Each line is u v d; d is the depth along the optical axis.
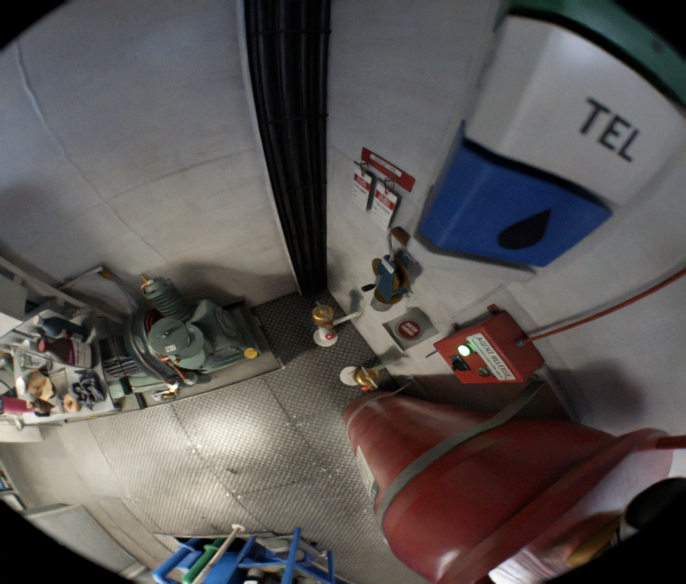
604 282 0.190
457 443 0.251
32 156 0.207
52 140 0.221
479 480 0.146
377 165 0.491
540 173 0.103
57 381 0.435
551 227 0.126
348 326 1.575
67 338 0.446
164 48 0.190
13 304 0.288
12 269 0.314
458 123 0.164
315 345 1.490
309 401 1.274
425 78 0.238
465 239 0.161
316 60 0.361
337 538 0.590
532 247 0.151
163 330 0.486
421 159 0.376
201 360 0.632
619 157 0.059
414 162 0.395
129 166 0.441
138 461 0.816
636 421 0.118
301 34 0.263
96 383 0.474
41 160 0.238
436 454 0.247
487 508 0.094
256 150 0.612
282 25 0.220
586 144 0.063
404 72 0.255
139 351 0.658
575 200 0.099
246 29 0.226
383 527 0.153
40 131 0.174
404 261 0.512
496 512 0.083
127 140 0.371
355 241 0.850
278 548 0.410
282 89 0.407
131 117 0.321
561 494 0.055
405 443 0.352
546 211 0.115
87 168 0.360
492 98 0.070
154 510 0.520
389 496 0.204
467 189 0.123
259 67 0.334
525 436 0.193
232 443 1.057
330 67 0.374
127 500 0.502
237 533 0.508
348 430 0.832
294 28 0.260
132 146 0.395
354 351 1.477
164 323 0.500
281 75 0.366
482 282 0.406
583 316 0.231
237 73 0.349
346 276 1.168
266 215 0.901
